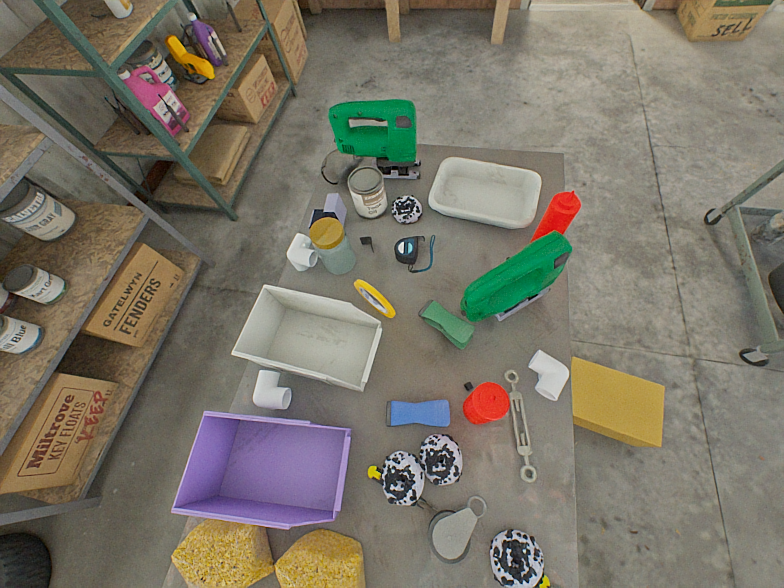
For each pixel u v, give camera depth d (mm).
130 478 1396
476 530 548
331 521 569
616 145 1994
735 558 1133
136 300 1453
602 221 1767
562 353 663
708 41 2353
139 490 1373
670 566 1137
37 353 1134
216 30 1992
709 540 1159
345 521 568
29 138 1015
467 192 859
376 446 615
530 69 2374
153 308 1544
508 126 2138
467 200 848
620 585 1126
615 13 2594
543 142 2052
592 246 1706
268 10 2208
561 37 2512
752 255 1417
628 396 1235
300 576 496
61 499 1273
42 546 1281
